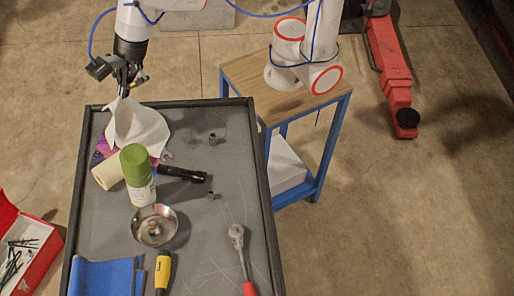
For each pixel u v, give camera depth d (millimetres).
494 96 2689
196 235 1132
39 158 2406
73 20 3077
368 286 2010
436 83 2748
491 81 2763
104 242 1120
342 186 2315
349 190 2301
